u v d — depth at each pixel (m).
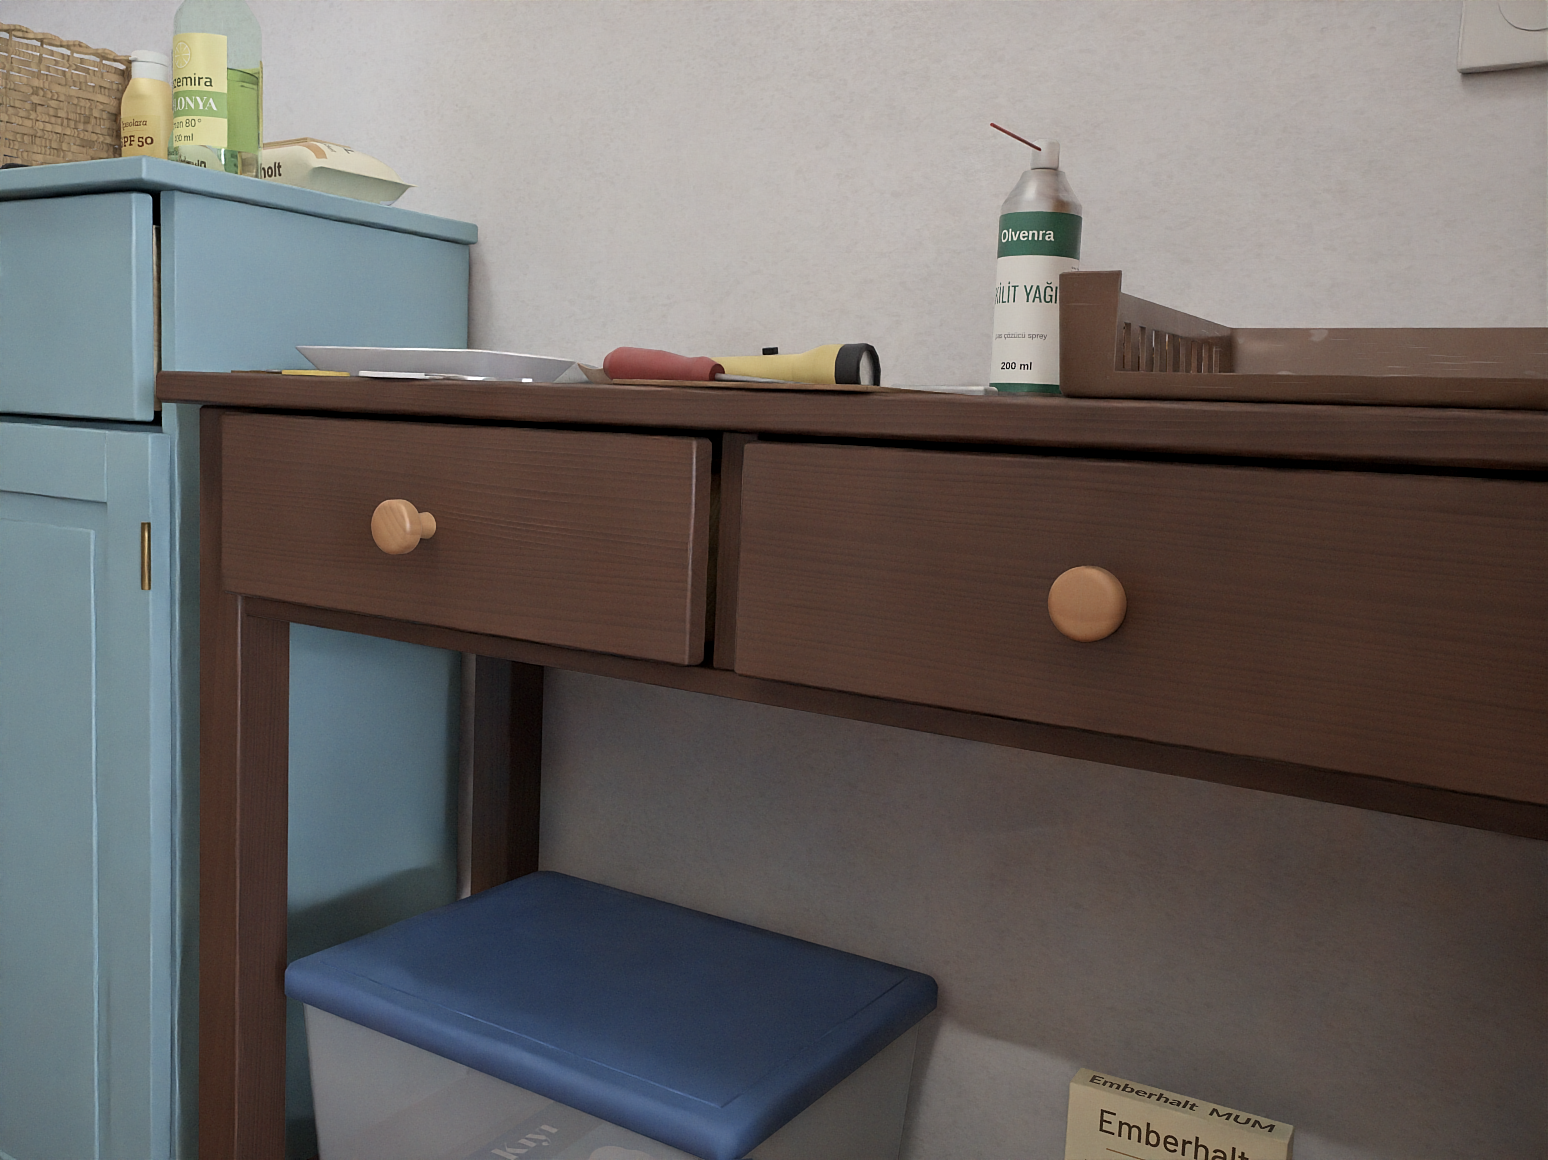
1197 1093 0.954
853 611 0.667
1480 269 0.827
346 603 0.861
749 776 1.137
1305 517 0.552
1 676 1.131
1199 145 0.909
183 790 1.050
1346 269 0.867
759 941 1.052
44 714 1.101
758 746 1.130
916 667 0.650
